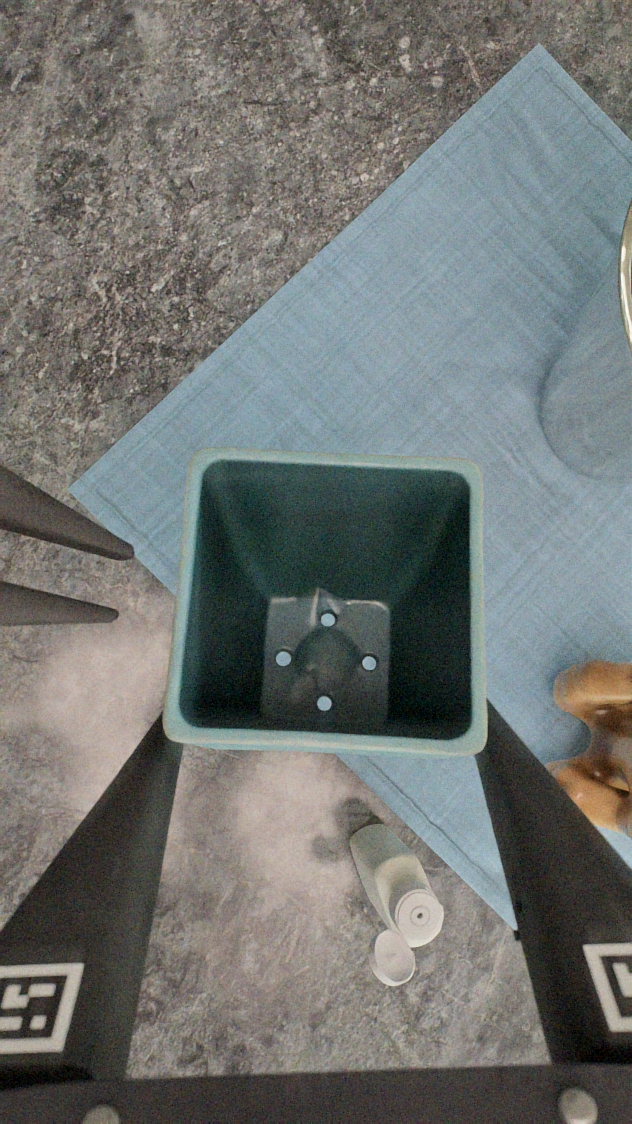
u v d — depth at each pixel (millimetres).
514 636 519
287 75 526
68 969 177
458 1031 499
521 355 532
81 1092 149
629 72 557
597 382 402
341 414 514
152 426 499
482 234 534
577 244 542
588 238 544
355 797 501
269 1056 484
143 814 221
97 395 497
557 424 491
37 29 508
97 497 492
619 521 533
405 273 526
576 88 550
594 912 185
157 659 491
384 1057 492
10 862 473
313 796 497
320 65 529
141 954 202
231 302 511
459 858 505
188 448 501
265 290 515
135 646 490
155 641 492
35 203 500
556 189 543
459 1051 498
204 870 486
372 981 494
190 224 511
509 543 523
